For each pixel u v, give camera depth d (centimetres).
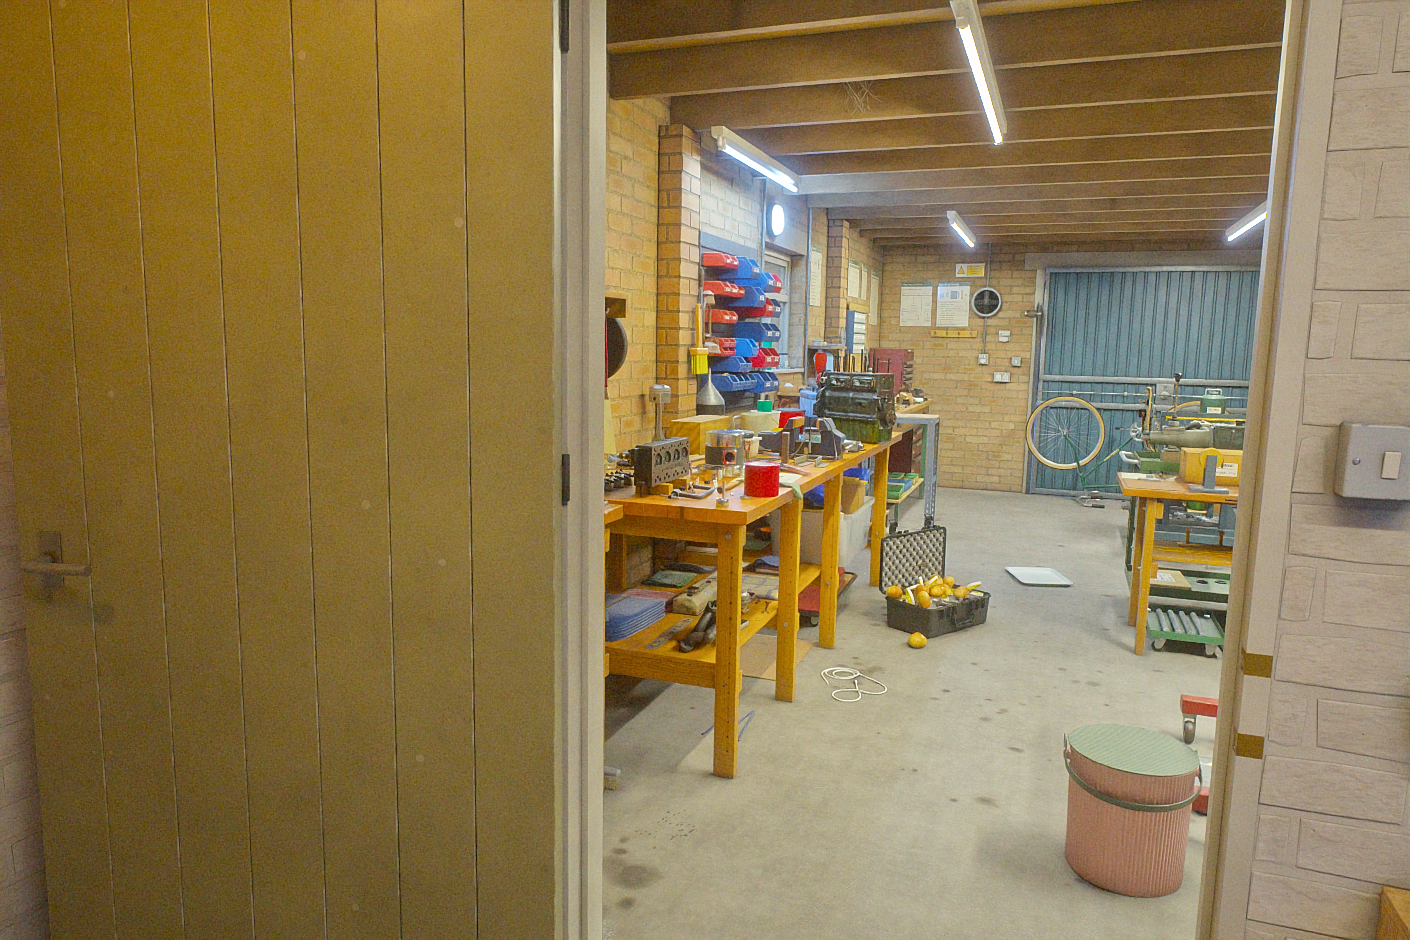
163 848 153.3
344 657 143.5
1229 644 114.0
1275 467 106.2
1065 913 227.4
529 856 143.0
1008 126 422.4
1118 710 356.6
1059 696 369.9
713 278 478.0
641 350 404.7
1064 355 863.6
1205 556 422.4
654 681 377.9
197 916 154.1
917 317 907.7
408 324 134.8
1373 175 99.9
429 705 142.3
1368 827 107.5
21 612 166.6
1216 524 624.1
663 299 414.9
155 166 137.8
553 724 139.5
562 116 132.8
